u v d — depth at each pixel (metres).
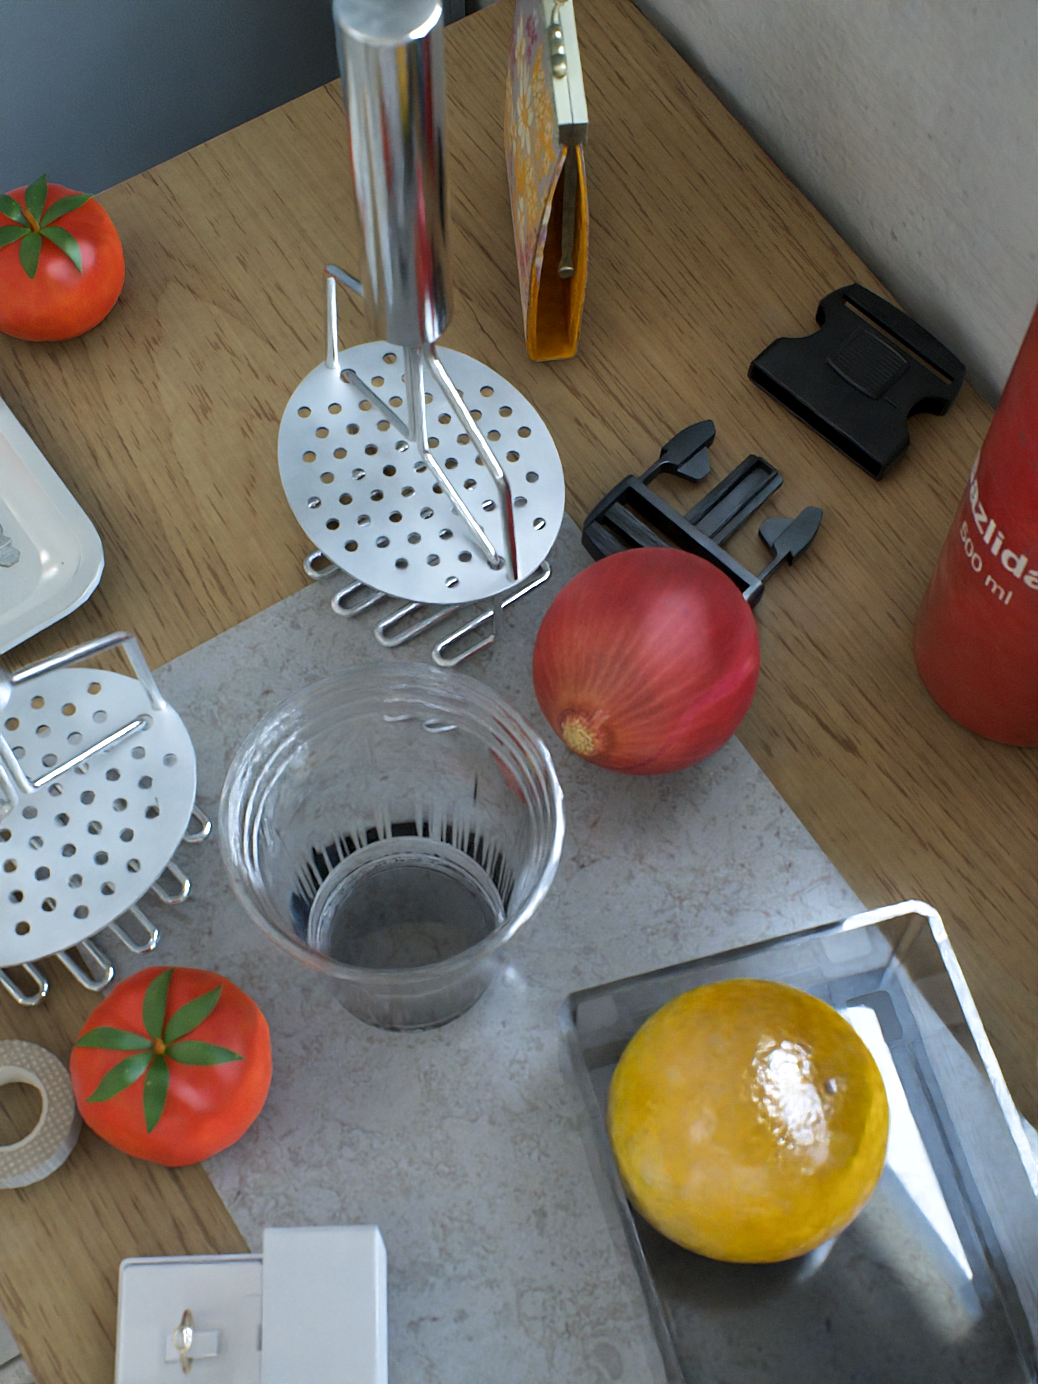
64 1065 0.619
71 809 0.600
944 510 0.705
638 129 0.779
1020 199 0.666
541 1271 0.592
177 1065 0.575
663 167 0.771
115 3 0.834
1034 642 0.603
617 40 0.798
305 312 0.741
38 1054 0.608
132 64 0.866
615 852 0.649
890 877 0.646
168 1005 0.583
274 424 0.720
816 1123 0.530
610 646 0.604
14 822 0.598
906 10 0.668
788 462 0.714
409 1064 0.618
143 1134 0.574
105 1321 0.587
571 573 0.693
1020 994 0.630
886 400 0.709
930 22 0.660
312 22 0.908
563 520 0.702
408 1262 0.593
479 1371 0.580
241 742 0.665
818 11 0.715
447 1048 0.621
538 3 0.660
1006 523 0.570
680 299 0.744
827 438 0.714
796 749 0.666
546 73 0.648
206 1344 0.560
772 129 0.785
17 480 0.700
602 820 0.653
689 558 0.628
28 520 0.697
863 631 0.685
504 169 0.770
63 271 0.701
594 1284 0.590
